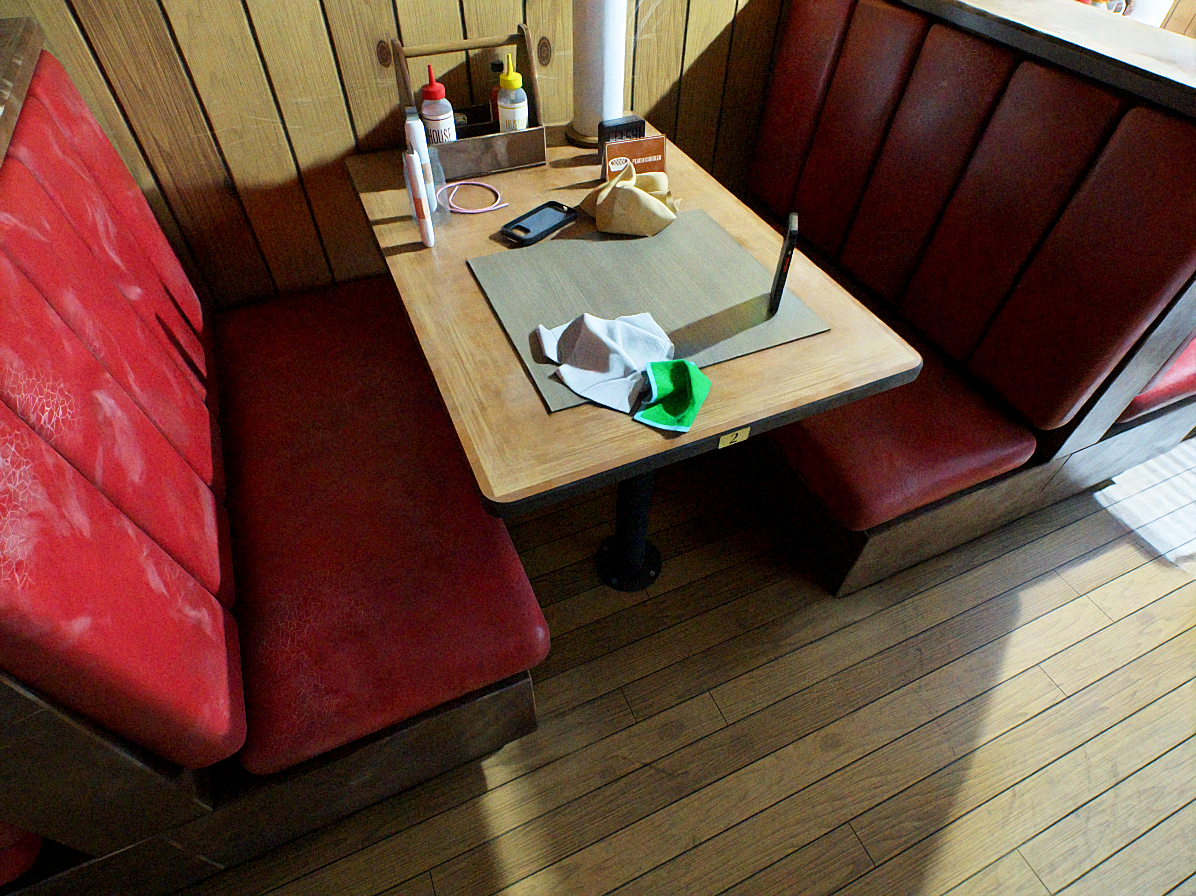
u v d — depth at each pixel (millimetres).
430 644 1037
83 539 701
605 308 1129
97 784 799
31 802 769
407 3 1368
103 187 1174
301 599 1082
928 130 1410
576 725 1395
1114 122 1112
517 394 988
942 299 1475
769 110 1837
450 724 1101
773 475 1580
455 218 1330
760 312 1128
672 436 935
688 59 1700
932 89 1380
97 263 1008
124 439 878
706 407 976
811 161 1738
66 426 752
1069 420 1338
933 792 1318
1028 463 1451
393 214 1337
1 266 746
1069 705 1440
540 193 1405
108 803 837
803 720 1409
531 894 1194
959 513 1438
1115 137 1104
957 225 1400
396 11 1369
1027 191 1252
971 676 1480
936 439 1350
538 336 1062
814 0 1606
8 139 884
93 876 953
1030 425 1466
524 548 1689
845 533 1381
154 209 1436
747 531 1735
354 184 1421
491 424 945
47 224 893
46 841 940
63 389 775
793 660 1499
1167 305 1152
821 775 1336
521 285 1170
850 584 1465
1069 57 1139
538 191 1411
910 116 1441
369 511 1199
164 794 878
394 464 1277
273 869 1213
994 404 1427
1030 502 1602
